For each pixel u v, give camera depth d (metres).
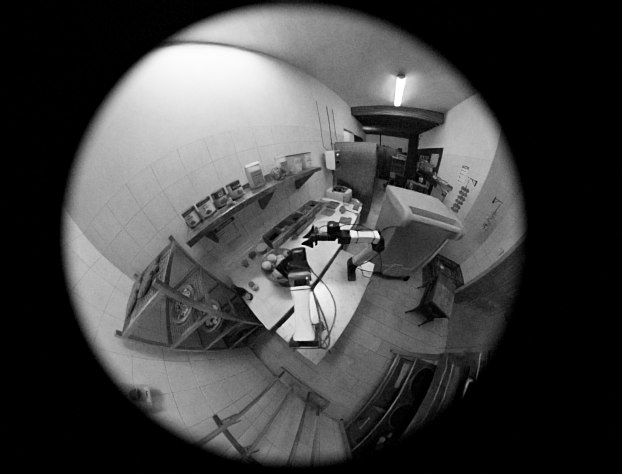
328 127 1.208
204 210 0.485
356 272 0.789
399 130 1.717
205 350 0.377
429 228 0.551
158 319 0.260
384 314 0.942
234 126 0.494
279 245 1.101
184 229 0.541
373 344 0.709
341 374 0.542
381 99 0.707
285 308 0.657
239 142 0.594
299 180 1.155
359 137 2.378
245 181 0.792
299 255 0.390
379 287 1.254
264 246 1.047
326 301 0.681
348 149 1.420
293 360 0.792
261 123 0.616
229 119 0.435
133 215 0.208
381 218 1.178
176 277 0.538
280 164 0.763
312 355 0.412
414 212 0.584
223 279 0.932
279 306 0.674
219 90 0.235
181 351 0.235
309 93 0.674
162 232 0.407
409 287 1.035
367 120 1.741
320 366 0.684
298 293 0.308
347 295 0.674
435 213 0.446
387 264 1.132
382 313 0.964
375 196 3.289
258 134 0.659
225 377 0.296
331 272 0.848
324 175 1.616
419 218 0.509
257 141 0.689
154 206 0.322
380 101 0.785
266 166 0.870
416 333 0.520
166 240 0.442
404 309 0.852
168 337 0.213
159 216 0.367
